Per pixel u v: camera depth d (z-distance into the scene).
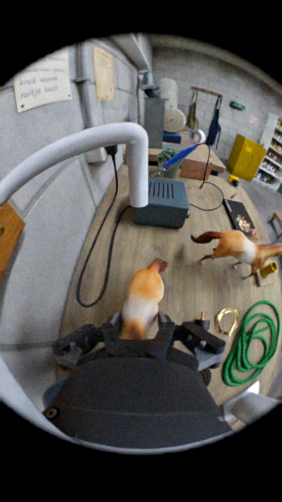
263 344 0.170
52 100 0.082
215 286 0.277
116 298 0.270
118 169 0.553
